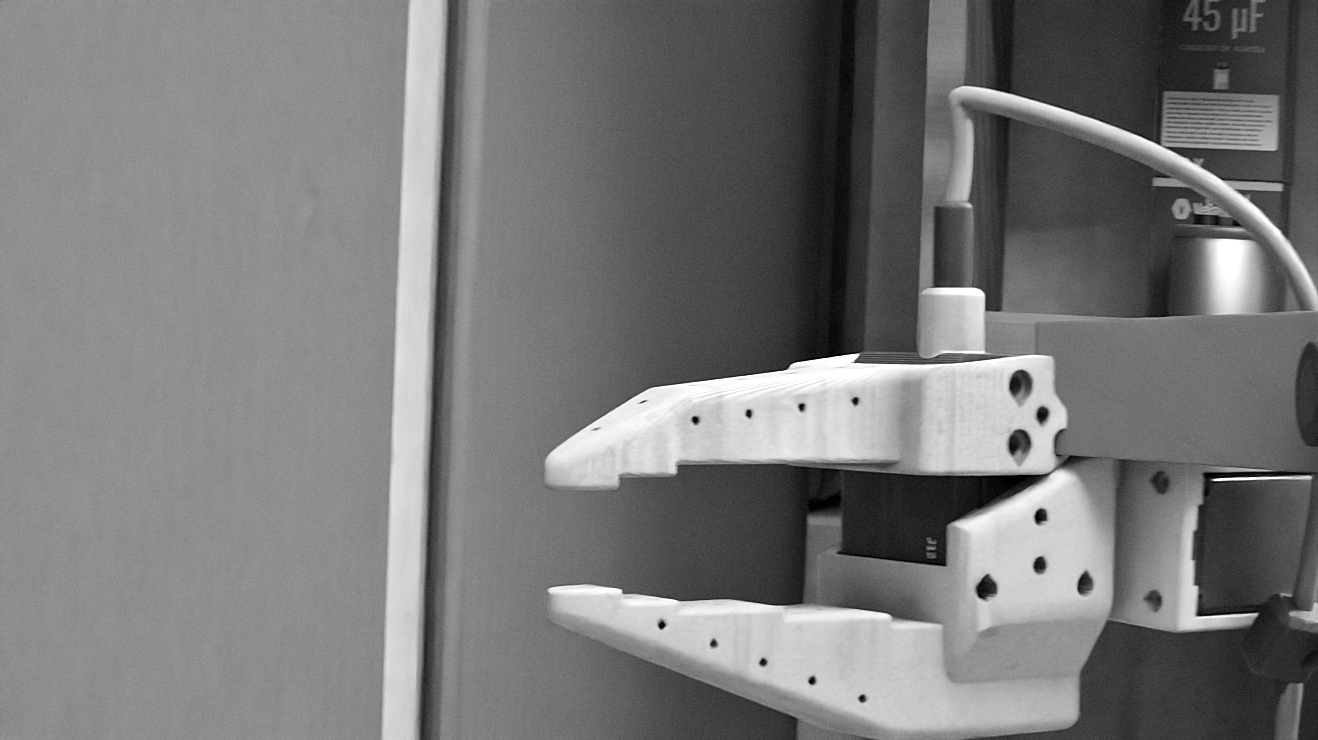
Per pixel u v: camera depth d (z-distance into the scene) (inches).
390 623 25.85
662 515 36.71
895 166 56.38
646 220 34.66
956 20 44.31
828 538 52.54
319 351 21.93
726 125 40.13
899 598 18.79
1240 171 51.25
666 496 36.93
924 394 18.08
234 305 19.91
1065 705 18.96
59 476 16.90
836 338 52.92
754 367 43.80
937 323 18.71
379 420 23.66
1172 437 18.35
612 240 32.71
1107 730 55.96
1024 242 55.93
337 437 22.50
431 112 26.22
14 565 16.28
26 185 16.19
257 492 20.61
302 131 21.22
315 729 22.27
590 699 32.77
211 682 19.79
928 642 18.37
